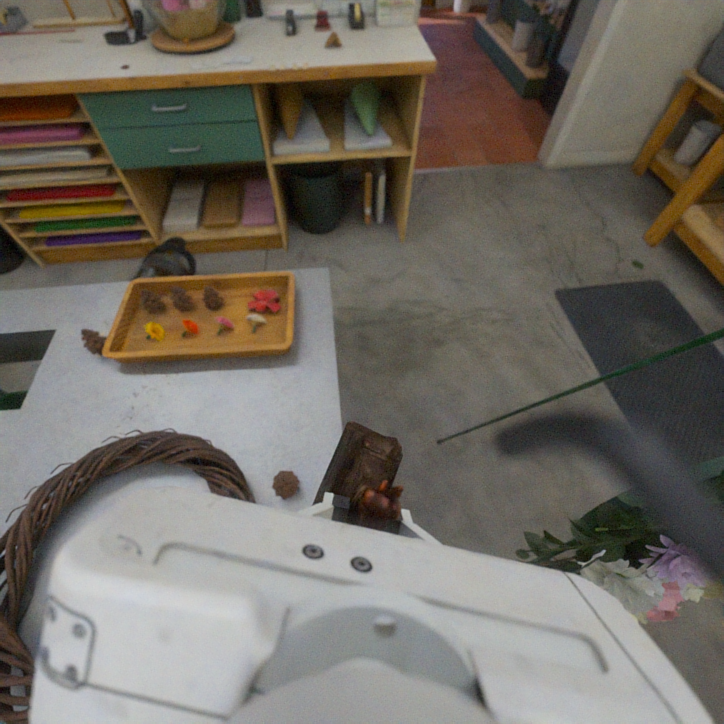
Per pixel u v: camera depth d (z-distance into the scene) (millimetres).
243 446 537
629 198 2350
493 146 2735
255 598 94
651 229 2069
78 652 91
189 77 1363
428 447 1461
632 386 1587
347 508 192
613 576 302
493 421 921
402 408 1557
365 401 1578
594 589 147
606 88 2181
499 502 1342
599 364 1655
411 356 1704
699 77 2022
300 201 2037
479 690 97
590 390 1590
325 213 2082
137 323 662
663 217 1990
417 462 1428
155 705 91
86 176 1697
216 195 2146
